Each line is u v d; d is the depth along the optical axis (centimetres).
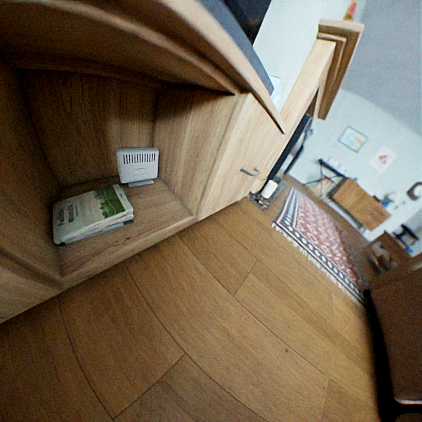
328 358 17.4
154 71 17.1
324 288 39.7
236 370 15.5
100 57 9.7
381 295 28.1
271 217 69.9
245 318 25.5
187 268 32.0
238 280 33.9
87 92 16.7
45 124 13.5
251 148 31.5
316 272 46.3
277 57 30.7
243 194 59.1
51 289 10.0
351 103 124.4
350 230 145.5
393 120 82.4
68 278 13.8
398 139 87.3
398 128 80.8
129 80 20.9
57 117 14.9
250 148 31.1
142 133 36.7
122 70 15.9
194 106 23.4
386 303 23.5
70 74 11.2
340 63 25.3
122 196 28.0
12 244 5.4
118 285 21.8
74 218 18.1
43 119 12.5
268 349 19.9
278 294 33.3
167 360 14.5
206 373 14.2
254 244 48.0
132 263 27.1
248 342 20.8
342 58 22.2
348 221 200.7
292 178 243.2
